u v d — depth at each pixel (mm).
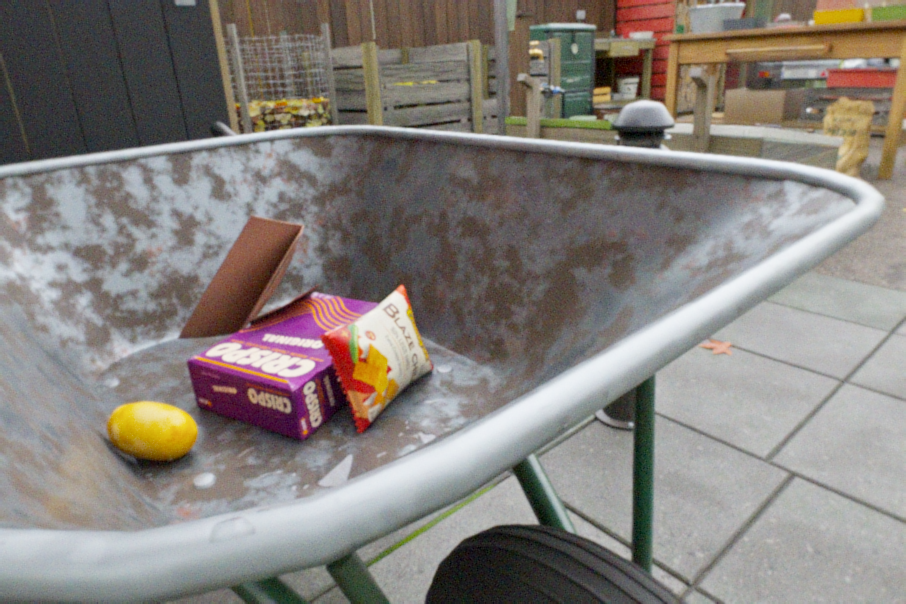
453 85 4322
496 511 973
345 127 1004
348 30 4687
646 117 957
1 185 751
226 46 4126
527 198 718
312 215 992
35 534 131
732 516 929
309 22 4467
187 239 884
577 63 5353
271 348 666
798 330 1530
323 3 4498
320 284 982
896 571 810
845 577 807
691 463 1057
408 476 144
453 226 806
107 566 122
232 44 3392
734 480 1008
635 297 575
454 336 782
